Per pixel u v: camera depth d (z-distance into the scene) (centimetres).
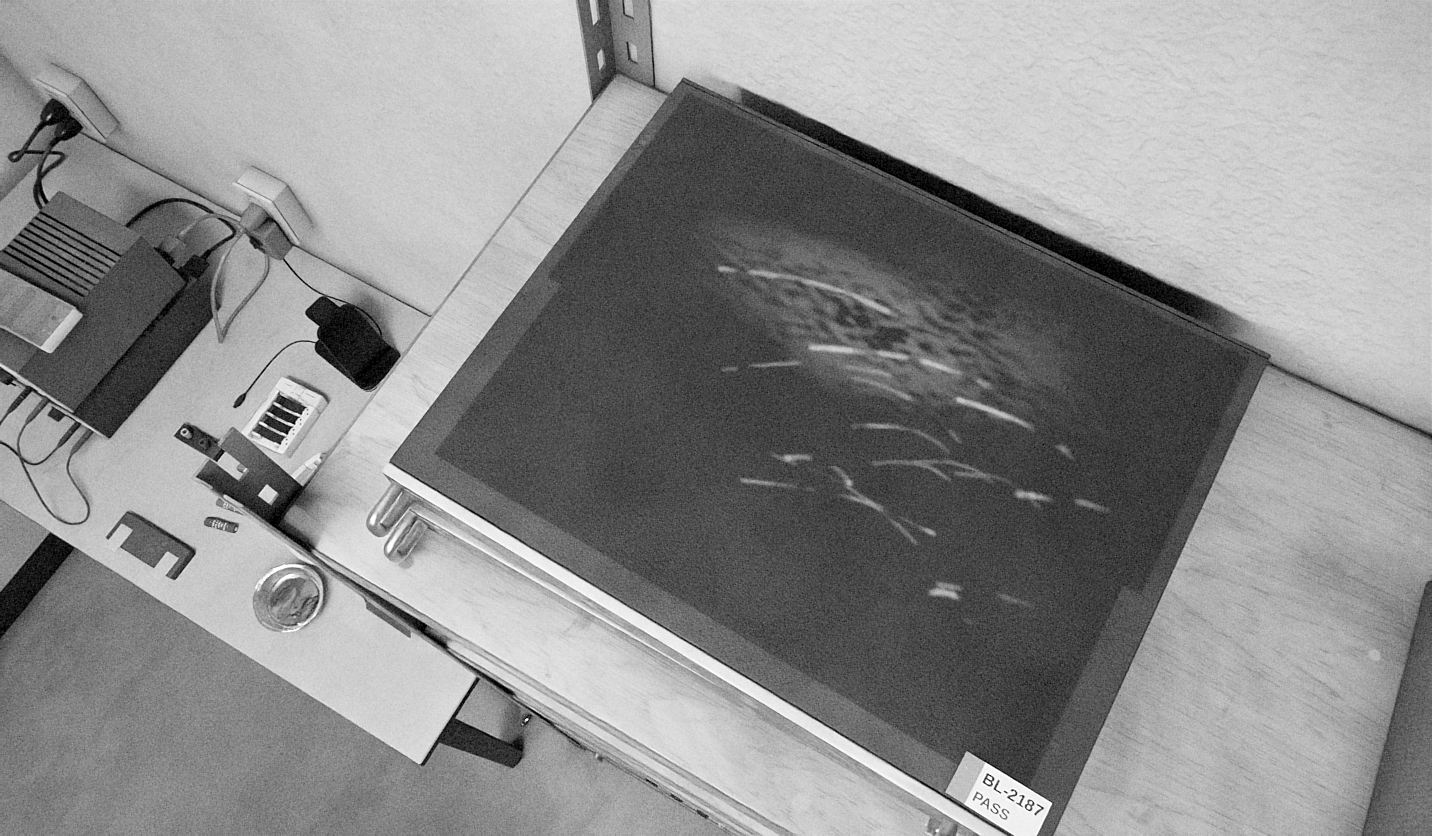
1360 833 63.4
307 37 111.5
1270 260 67.5
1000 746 57.0
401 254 156.5
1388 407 73.6
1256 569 69.6
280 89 127.2
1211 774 64.8
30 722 234.0
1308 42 53.5
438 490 63.2
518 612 69.2
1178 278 73.4
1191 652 67.6
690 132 72.8
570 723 105.2
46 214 156.5
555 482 63.2
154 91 151.6
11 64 177.6
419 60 103.2
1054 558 61.0
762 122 73.1
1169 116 62.0
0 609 237.2
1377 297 65.5
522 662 68.0
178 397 170.8
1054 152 69.3
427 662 153.9
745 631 59.6
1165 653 67.6
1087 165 68.7
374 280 175.3
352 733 232.1
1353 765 64.9
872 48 69.8
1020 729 57.4
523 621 69.0
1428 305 64.0
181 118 155.6
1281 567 69.6
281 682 236.6
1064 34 60.8
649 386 65.5
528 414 64.9
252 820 225.5
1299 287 68.2
